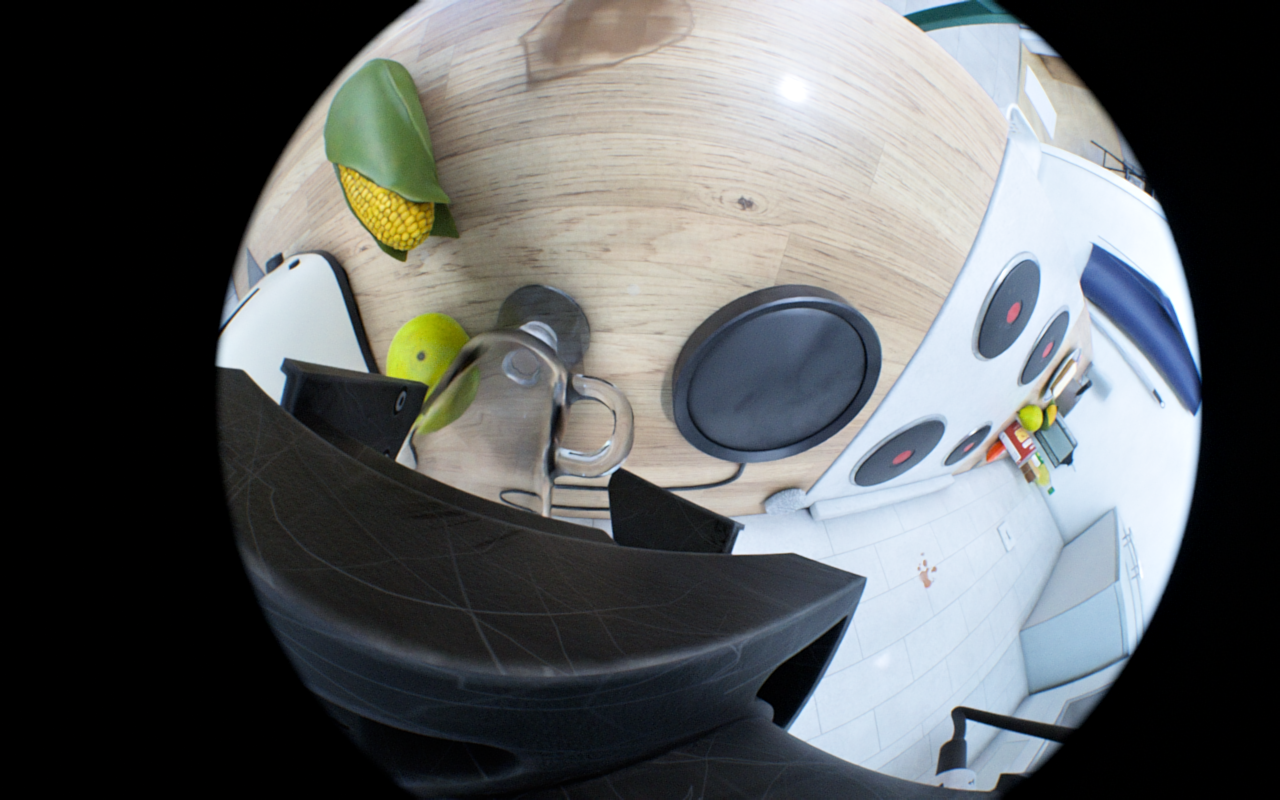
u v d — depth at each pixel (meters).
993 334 0.207
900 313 0.194
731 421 0.238
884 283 0.173
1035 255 0.135
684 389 0.202
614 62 0.061
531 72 0.052
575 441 0.256
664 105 0.085
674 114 0.090
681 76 0.073
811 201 0.130
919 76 0.054
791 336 0.182
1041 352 0.246
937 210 0.127
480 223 0.107
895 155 0.103
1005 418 0.408
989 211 0.118
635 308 0.170
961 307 0.189
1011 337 0.213
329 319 0.066
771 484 0.375
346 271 0.074
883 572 0.389
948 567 0.393
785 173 0.118
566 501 0.347
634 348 0.192
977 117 0.060
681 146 0.104
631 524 0.093
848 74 0.067
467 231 0.107
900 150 0.100
